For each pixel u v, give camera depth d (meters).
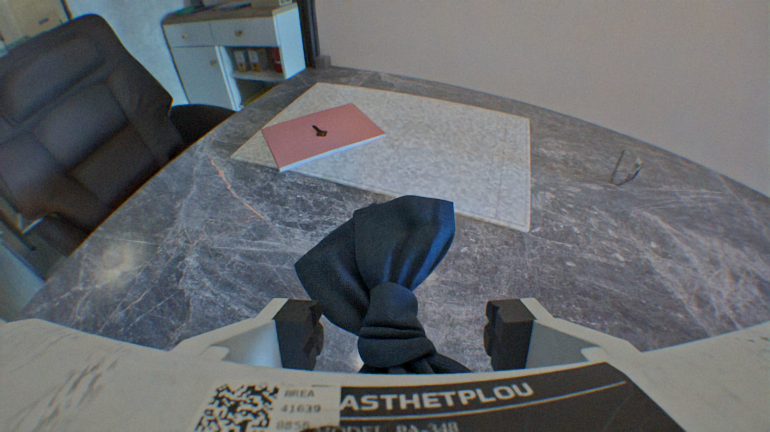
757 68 0.408
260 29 1.198
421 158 0.587
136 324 0.351
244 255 0.437
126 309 0.364
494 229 0.473
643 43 0.533
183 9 1.392
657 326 0.348
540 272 0.418
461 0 0.658
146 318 0.358
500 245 0.452
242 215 0.492
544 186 0.545
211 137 0.662
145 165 1.029
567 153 0.623
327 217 0.489
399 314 0.079
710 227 0.476
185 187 0.542
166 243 0.449
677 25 0.465
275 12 1.129
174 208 0.504
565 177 0.565
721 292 0.373
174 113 1.096
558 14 0.586
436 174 0.555
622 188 0.549
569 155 0.618
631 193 0.540
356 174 0.554
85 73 0.754
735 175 0.590
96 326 0.341
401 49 0.819
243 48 1.450
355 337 0.358
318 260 0.104
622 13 0.514
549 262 0.430
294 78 0.878
